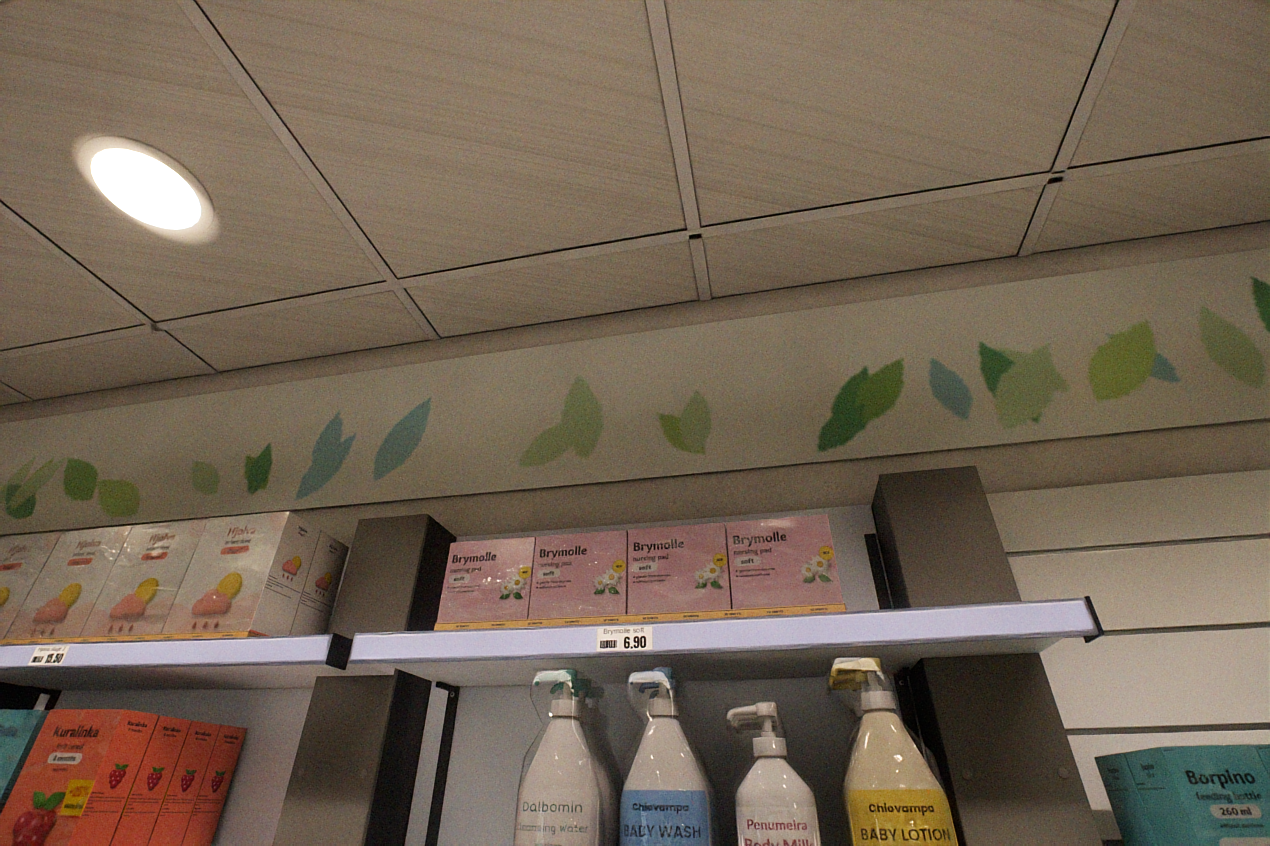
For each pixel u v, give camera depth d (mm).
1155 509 825
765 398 1095
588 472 1091
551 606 709
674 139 961
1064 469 912
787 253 1160
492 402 1234
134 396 1524
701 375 1155
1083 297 1064
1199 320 990
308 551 911
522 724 864
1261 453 860
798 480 1000
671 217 1094
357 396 1331
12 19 811
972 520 783
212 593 832
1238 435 881
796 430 1046
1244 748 510
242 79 881
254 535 872
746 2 794
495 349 1325
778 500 989
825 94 897
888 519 821
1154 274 1058
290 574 869
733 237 1129
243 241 1145
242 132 956
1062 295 1076
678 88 896
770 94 899
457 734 876
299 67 869
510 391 1239
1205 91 879
